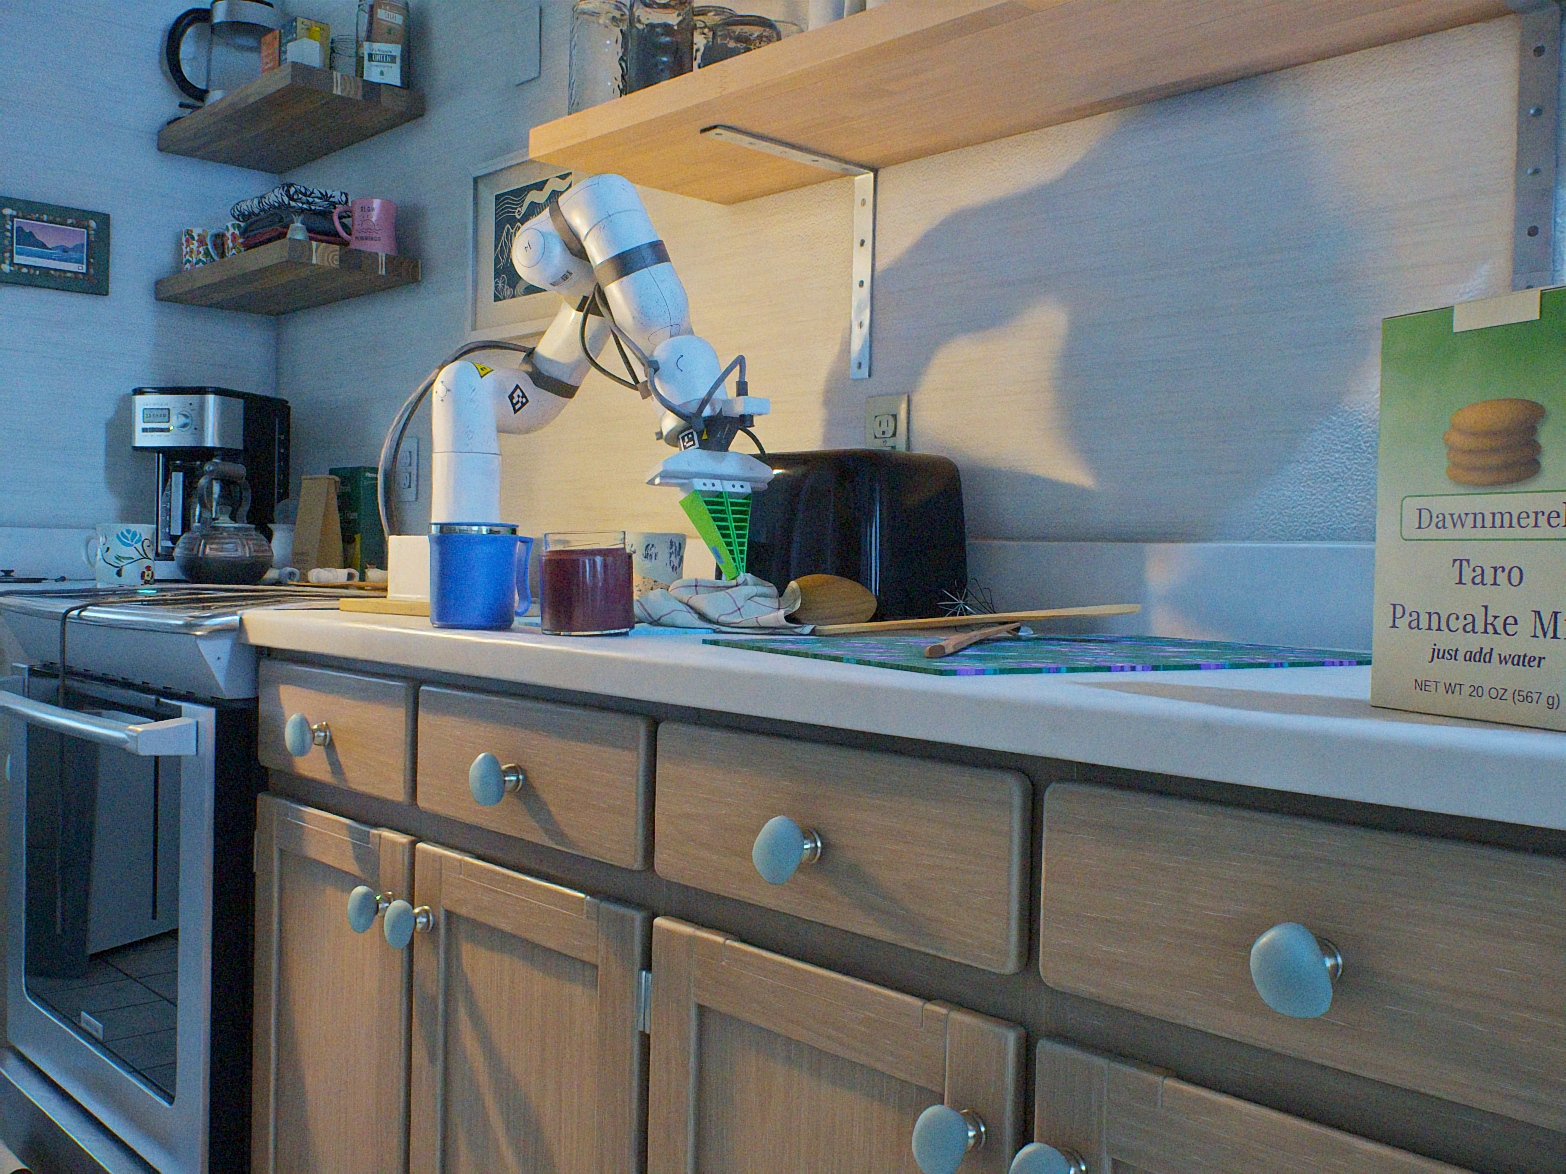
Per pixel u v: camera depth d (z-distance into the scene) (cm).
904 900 96.5
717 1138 111.6
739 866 108.6
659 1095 115.4
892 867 97.3
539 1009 129.3
